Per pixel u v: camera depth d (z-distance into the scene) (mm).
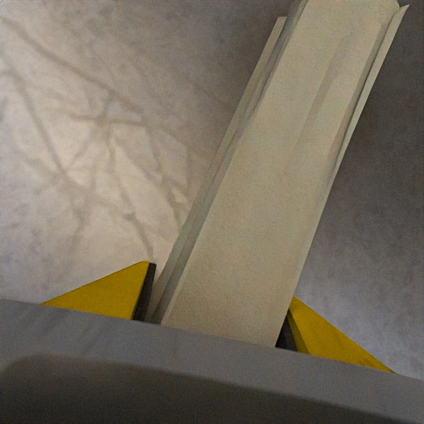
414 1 139
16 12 109
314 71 97
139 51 115
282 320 85
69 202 105
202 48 120
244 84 121
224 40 122
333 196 123
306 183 92
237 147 89
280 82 95
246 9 125
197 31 120
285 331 86
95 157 108
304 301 116
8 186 102
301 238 90
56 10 111
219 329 83
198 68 119
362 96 99
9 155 103
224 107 119
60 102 108
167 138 113
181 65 118
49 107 107
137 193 109
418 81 135
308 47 98
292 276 88
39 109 107
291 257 88
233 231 87
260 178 91
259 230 88
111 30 114
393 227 126
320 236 120
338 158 95
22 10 109
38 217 103
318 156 94
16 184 103
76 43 111
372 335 119
